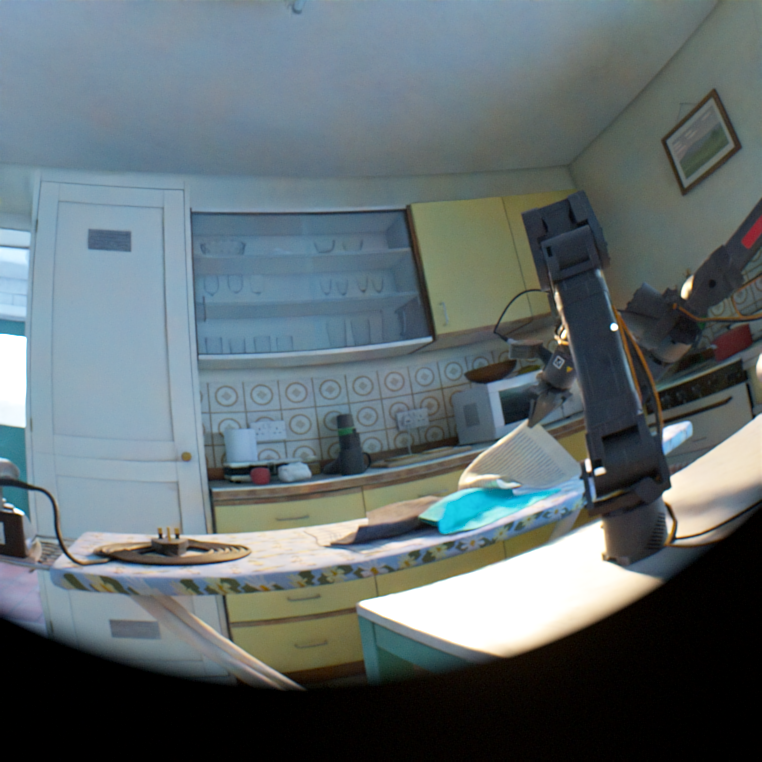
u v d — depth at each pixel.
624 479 0.346
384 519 0.644
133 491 1.402
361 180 3.037
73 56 2.088
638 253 2.644
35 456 1.384
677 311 0.572
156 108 2.388
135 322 1.820
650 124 2.720
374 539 0.534
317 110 2.522
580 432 1.747
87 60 2.113
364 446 2.098
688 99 2.470
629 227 2.754
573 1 2.177
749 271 1.888
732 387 1.358
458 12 2.144
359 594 1.238
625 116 2.922
